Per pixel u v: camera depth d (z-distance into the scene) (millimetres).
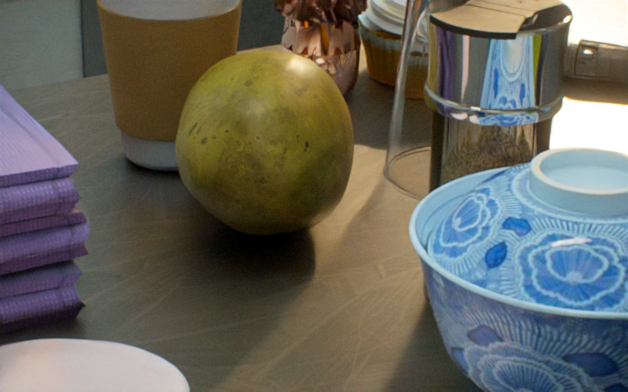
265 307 631
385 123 803
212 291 642
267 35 3387
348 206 715
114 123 797
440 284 521
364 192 729
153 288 644
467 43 575
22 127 631
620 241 507
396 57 837
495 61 575
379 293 643
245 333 613
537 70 580
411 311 630
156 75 717
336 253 674
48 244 605
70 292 612
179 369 588
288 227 660
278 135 641
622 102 834
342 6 802
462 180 577
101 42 2958
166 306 631
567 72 859
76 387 570
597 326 493
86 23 2930
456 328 525
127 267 659
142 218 701
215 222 699
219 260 666
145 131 732
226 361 594
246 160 638
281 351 601
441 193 569
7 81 2907
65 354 590
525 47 573
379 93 840
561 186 519
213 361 594
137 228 692
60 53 2939
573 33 930
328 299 638
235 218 653
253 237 686
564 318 493
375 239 686
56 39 2926
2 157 601
